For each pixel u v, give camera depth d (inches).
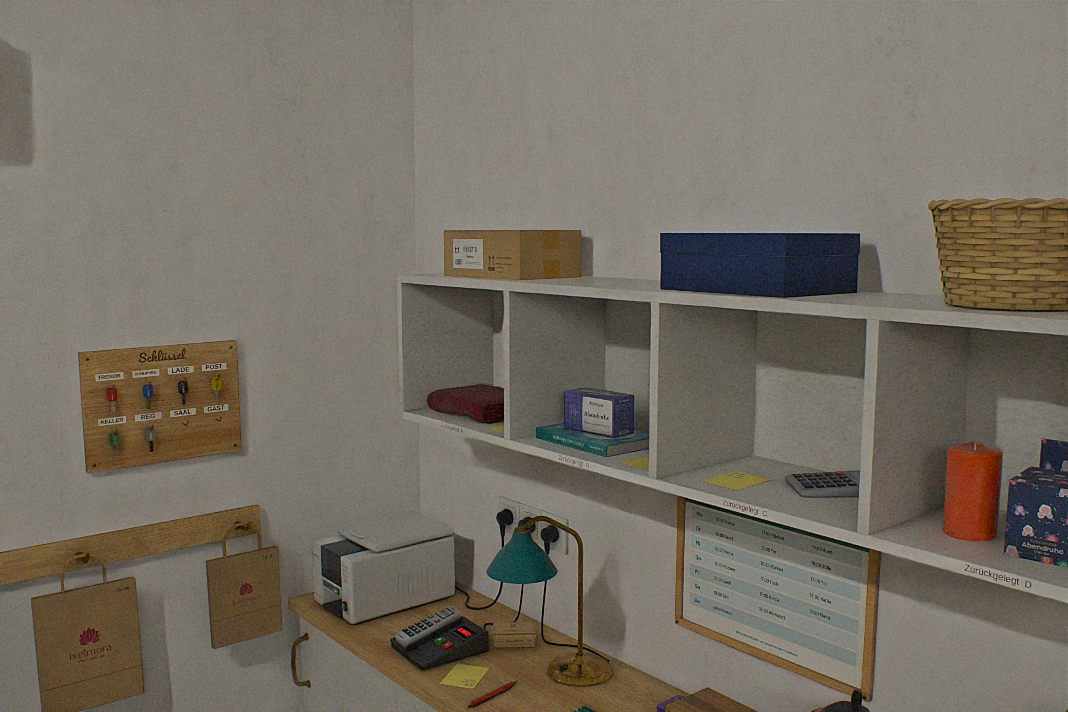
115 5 80.49
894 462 51.97
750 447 69.04
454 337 89.46
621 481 80.86
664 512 77.28
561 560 87.89
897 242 59.63
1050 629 54.15
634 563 80.47
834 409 63.77
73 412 81.78
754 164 67.55
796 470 64.96
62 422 81.28
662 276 63.36
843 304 51.02
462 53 92.97
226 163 88.19
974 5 54.48
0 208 76.52
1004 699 56.58
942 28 56.10
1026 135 52.93
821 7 62.25
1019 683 55.79
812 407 65.10
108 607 83.48
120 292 83.31
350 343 98.42
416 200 101.42
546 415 76.97
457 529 100.73
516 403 74.86
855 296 56.99
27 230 77.99
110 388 82.48
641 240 76.69
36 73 77.15
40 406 80.01
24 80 76.64
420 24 98.11
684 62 71.64
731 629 72.50
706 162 70.88
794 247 55.73
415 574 92.79
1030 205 44.57
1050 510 45.92
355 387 99.31
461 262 80.73
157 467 86.94
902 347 51.27
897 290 59.92
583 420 73.16
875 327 49.65
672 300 60.46
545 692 76.20
